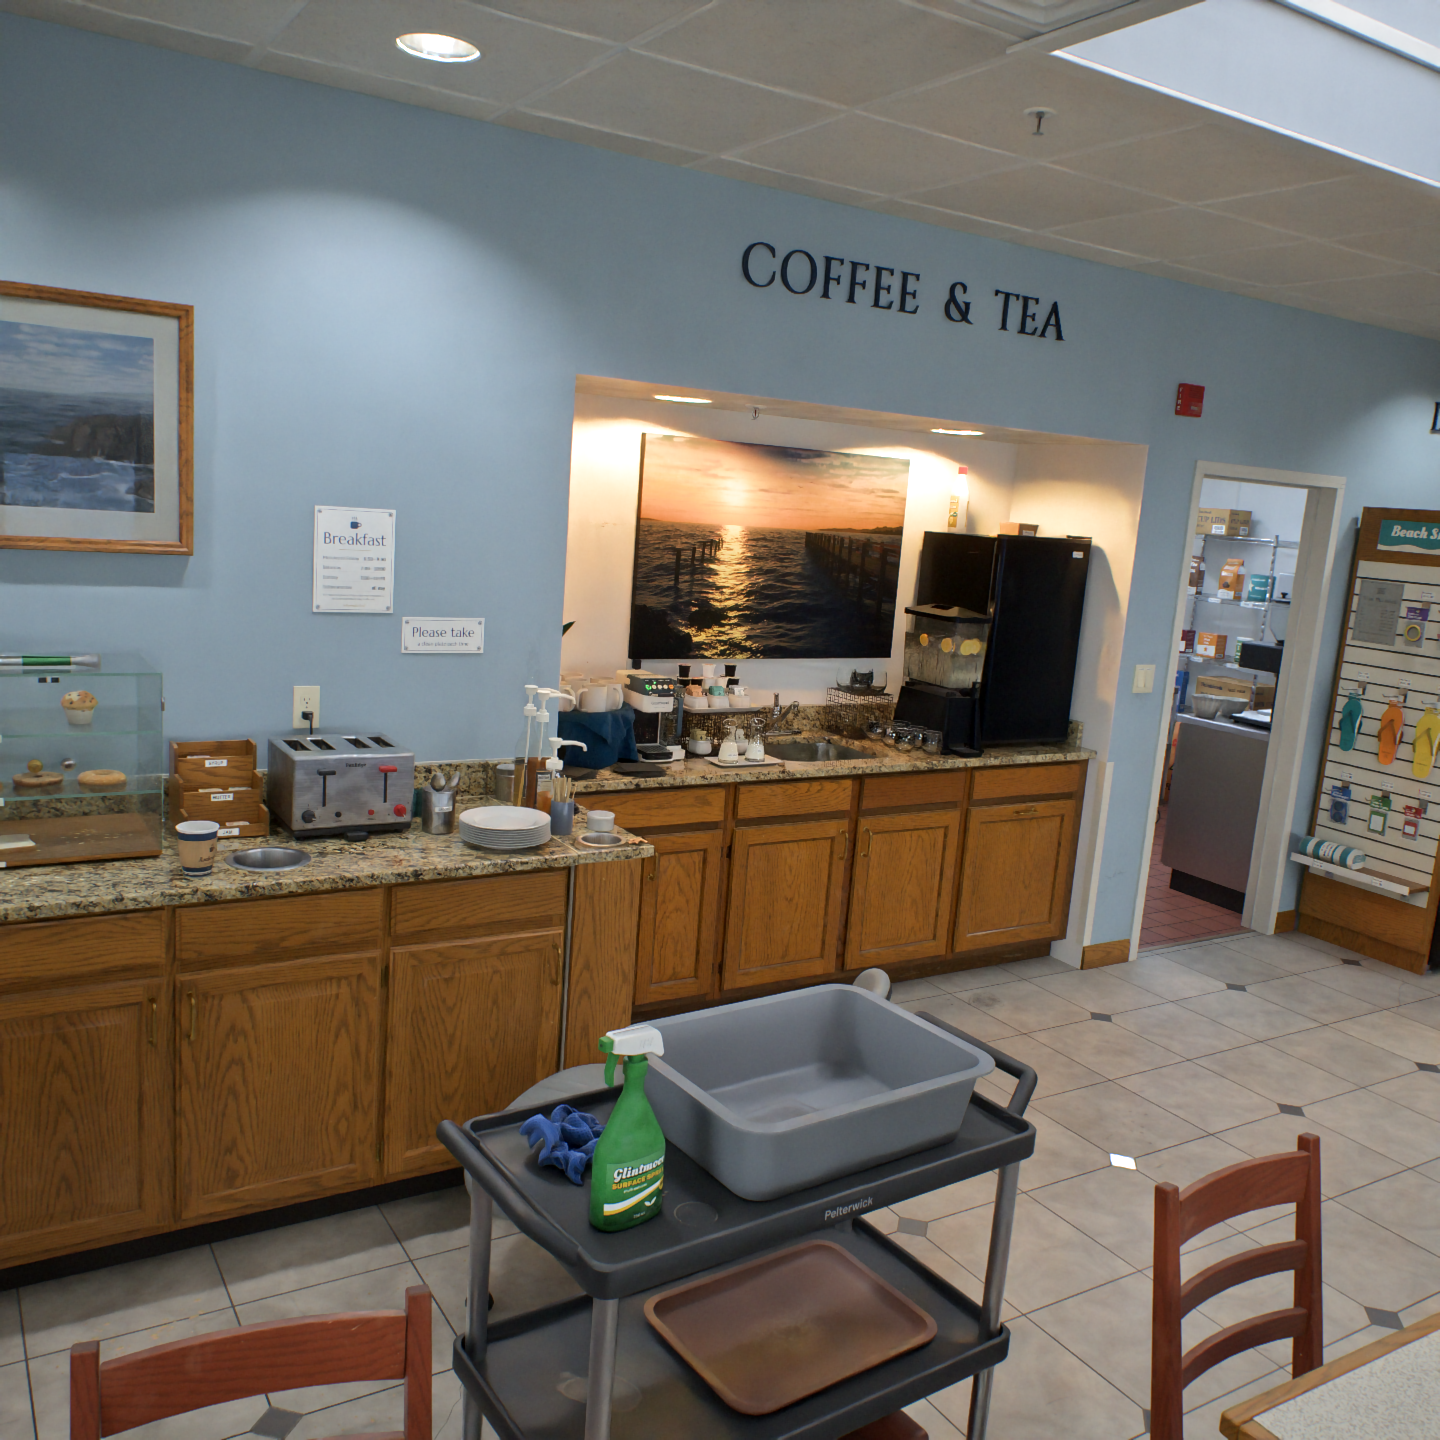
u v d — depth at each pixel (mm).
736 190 3830
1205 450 5138
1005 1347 2064
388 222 3324
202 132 3062
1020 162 3398
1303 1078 4430
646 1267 1597
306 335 3272
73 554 3089
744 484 4816
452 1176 3349
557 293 3599
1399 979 5513
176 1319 2764
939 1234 3308
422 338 3427
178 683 3270
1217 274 4705
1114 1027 4753
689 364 3858
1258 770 6169
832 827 4590
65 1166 2741
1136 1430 2646
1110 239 4236
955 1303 2174
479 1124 1912
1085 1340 2925
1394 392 5720
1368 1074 4505
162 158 3028
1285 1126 4060
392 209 3323
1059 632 5141
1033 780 5086
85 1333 2699
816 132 3259
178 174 3052
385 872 2972
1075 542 5088
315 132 3192
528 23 2634
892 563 5258
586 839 3406
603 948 3331
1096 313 4687
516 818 3323
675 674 4860
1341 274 4514
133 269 3041
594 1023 3361
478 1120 1911
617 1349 1998
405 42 2843
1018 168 3457
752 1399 1905
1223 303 5030
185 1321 2760
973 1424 2102
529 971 3245
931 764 4757
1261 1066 4504
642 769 4171
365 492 3425
